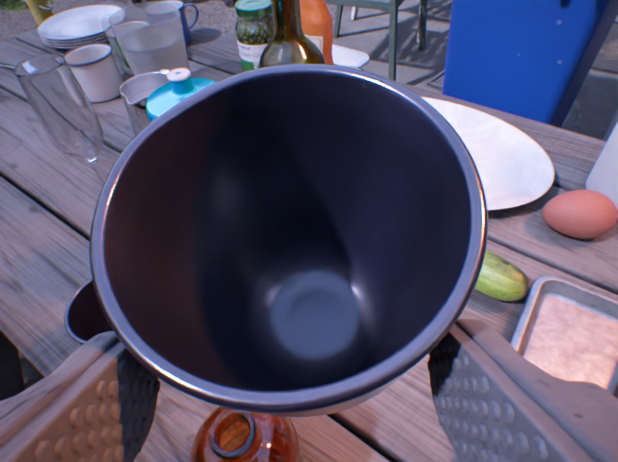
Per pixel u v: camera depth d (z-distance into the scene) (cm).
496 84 142.4
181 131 11.2
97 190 64.5
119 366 8.1
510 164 61.5
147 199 10.9
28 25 315.1
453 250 9.4
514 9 125.1
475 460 7.6
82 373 7.4
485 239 8.2
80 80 79.0
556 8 118.2
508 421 6.2
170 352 8.6
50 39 97.8
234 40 98.6
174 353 8.7
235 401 7.2
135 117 63.5
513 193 56.8
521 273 44.8
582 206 49.4
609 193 54.5
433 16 283.5
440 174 10.2
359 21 284.6
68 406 6.4
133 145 10.2
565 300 46.7
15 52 100.8
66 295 51.5
